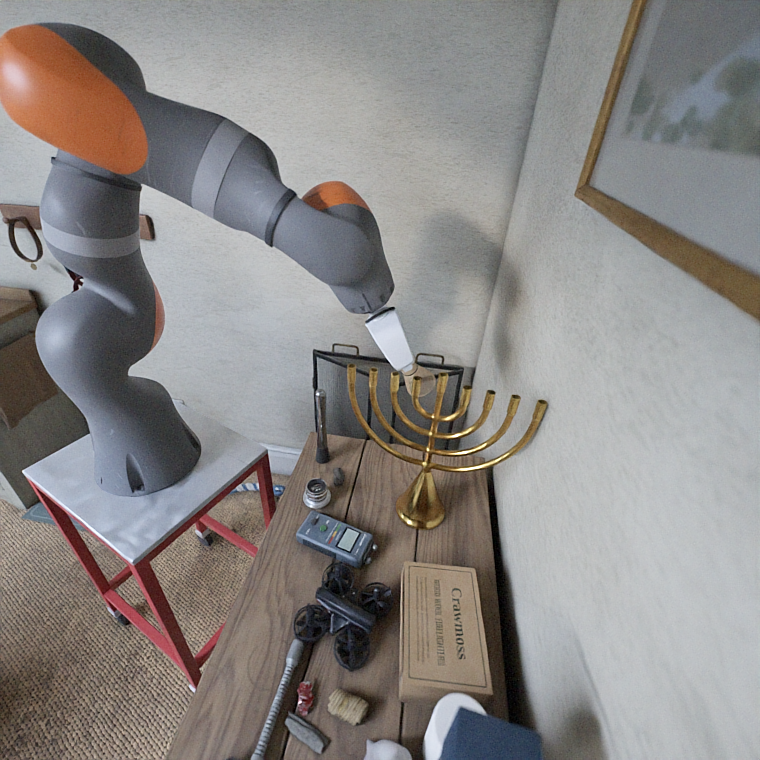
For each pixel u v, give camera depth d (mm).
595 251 518
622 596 358
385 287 666
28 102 463
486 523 818
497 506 863
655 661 303
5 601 1432
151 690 1228
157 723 1163
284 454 1890
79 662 1283
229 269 1432
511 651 643
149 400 868
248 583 701
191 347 1659
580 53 692
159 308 830
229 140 543
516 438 782
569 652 444
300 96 1105
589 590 418
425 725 546
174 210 1350
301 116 1130
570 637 447
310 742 523
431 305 1367
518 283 943
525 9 929
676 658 282
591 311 506
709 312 295
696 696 260
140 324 790
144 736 1138
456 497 871
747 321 259
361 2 975
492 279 1281
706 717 250
